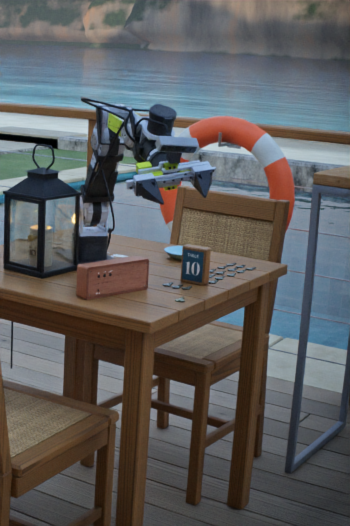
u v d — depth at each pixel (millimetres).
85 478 2945
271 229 2995
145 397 2150
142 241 2879
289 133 3582
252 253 3035
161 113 2044
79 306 2157
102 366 3991
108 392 3693
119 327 2154
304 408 3557
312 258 2837
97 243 2558
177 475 2977
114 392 3695
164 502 2794
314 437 3285
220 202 3104
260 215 3012
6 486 1994
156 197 1962
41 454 2062
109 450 2315
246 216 3043
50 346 4237
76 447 2185
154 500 2806
